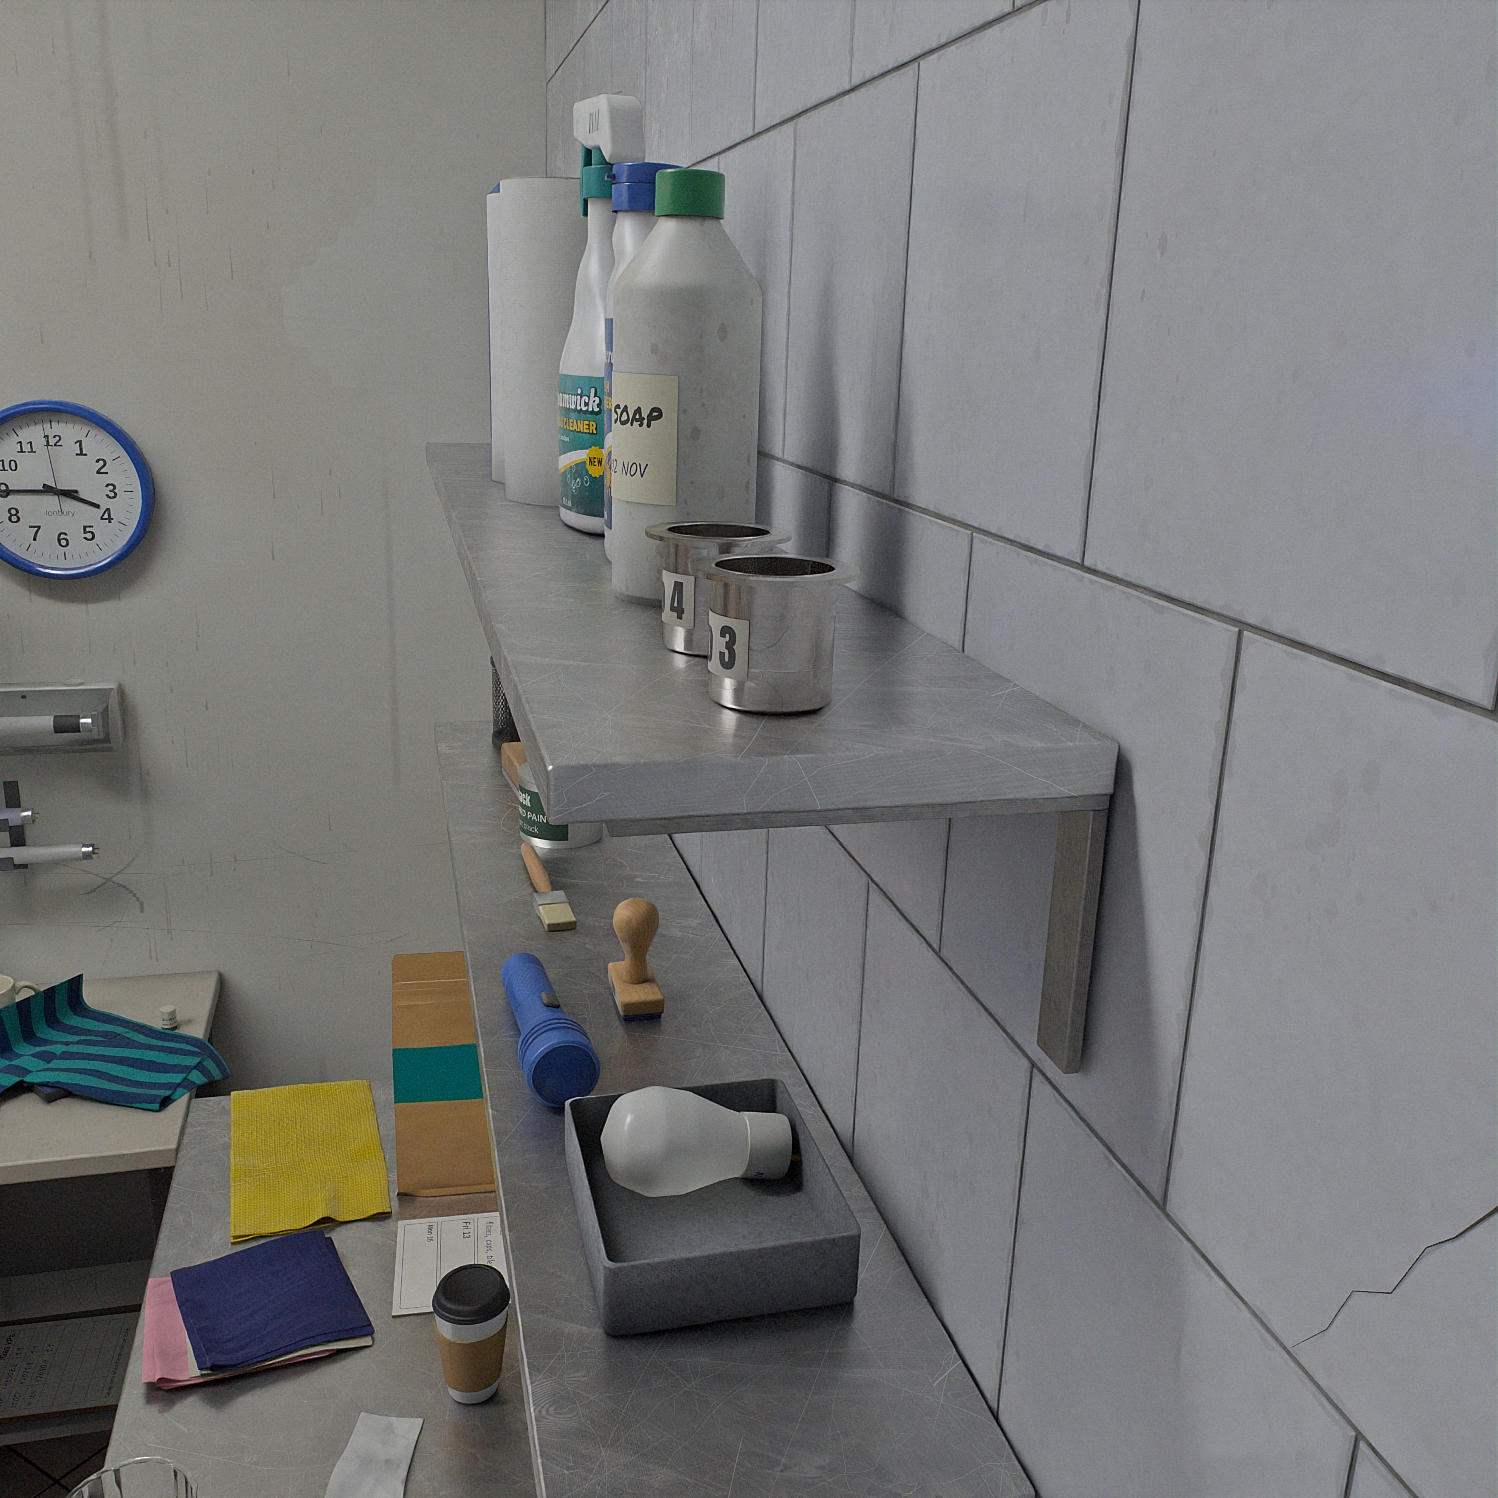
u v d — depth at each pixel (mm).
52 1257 2274
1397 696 354
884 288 700
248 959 2253
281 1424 1197
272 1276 1354
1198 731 442
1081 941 505
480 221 2032
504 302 1033
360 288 2017
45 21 1831
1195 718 443
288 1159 1569
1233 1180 433
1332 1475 392
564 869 1207
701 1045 919
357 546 2116
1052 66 520
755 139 924
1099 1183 518
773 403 907
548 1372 628
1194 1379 459
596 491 893
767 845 966
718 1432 597
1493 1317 331
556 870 1204
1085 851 497
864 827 762
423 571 2151
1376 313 356
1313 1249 396
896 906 722
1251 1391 428
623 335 661
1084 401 506
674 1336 653
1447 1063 342
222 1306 1310
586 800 439
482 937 1068
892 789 465
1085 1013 515
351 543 2113
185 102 1897
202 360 1991
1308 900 392
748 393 672
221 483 2043
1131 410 474
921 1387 627
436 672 2200
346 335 2029
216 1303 1314
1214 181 422
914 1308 678
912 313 665
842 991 812
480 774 1451
